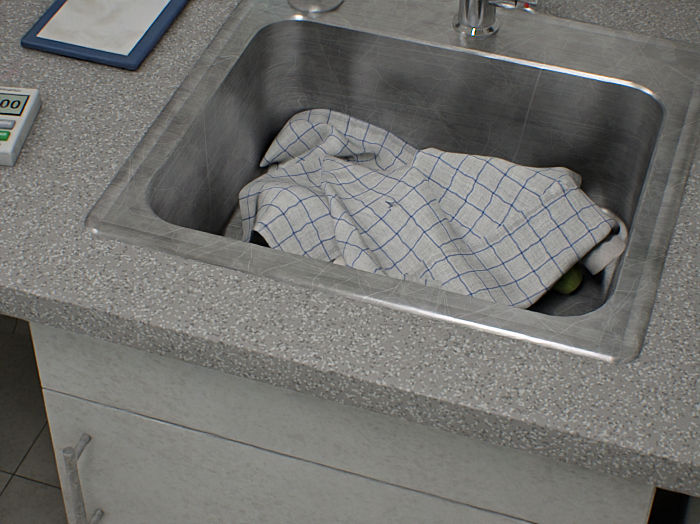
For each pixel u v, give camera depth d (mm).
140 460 1536
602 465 1245
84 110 1548
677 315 1334
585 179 1682
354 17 1676
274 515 1522
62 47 1611
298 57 1708
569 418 1243
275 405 1402
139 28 1636
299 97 1742
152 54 1623
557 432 1237
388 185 1585
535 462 1333
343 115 1737
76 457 1515
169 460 1519
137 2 1674
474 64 1639
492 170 1574
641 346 1303
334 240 1540
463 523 1426
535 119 1656
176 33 1653
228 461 1486
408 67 1669
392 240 1547
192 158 1548
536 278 1546
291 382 1309
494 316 1328
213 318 1326
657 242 1400
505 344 1306
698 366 1288
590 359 1293
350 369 1282
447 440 1353
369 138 1741
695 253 1395
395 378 1275
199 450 1490
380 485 1430
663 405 1255
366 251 1479
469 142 1704
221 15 1680
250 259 1378
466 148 1710
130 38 1622
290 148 1730
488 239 1565
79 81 1586
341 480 1445
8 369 2495
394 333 1314
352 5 1694
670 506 2296
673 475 1224
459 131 1699
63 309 1348
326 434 1406
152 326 1322
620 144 1637
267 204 1541
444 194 1594
